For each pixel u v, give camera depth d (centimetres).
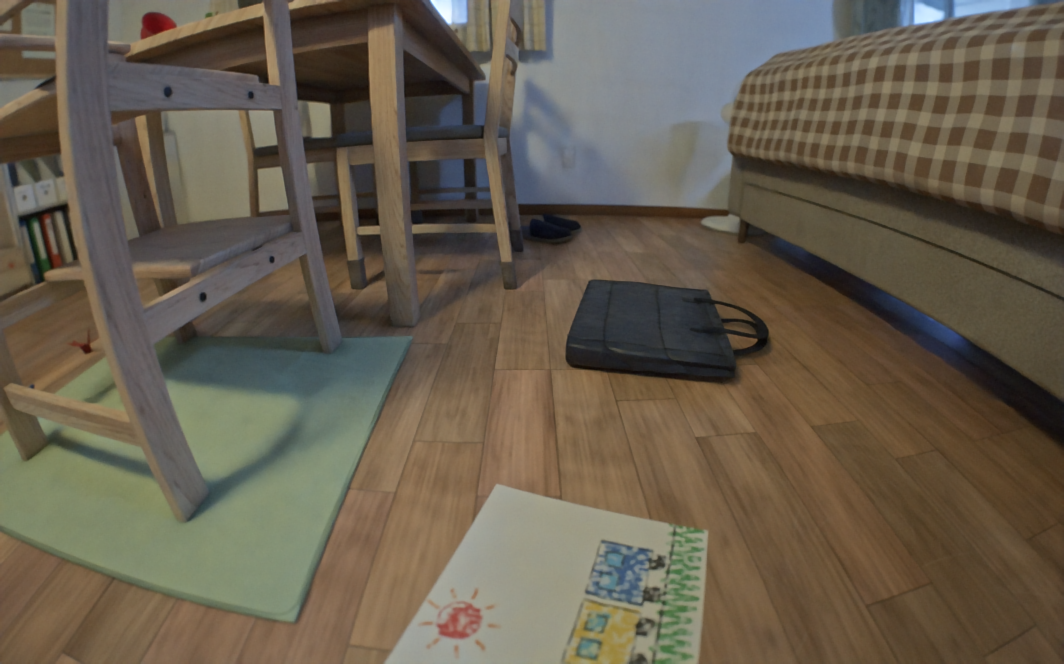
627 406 68.5
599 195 223.2
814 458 53.8
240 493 46.8
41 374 67.7
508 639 33.1
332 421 62.8
